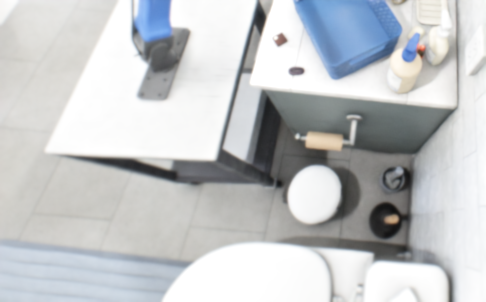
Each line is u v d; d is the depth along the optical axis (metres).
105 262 1.330
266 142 1.407
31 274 1.292
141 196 1.458
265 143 1.405
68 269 1.310
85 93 0.869
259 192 1.510
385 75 0.922
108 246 1.366
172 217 1.433
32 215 1.388
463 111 0.851
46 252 1.328
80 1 1.855
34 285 1.276
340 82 0.900
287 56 0.920
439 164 1.039
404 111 1.000
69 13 1.816
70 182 1.456
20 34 1.736
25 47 1.707
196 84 0.908
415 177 1.445
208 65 0.936
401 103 0.938
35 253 1.322
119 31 0.957
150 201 1.452
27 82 1.630
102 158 0.937
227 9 1.024
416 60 0.802
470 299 0.654
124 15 0.981
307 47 0.938
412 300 0.703
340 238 1.458
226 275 0.999
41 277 1.292
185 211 1.448
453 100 0.908
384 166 1.614
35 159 1.483
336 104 0.990
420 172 1.342
